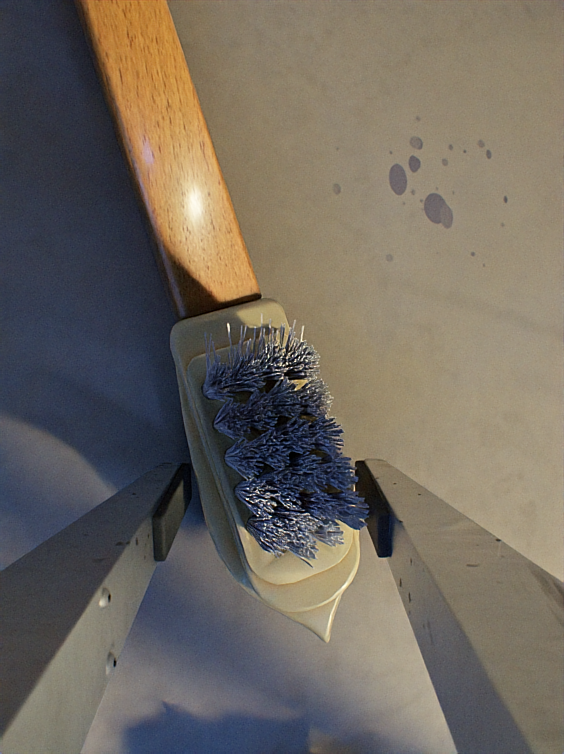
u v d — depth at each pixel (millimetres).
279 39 158
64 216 139
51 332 136
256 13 157
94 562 78
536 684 51
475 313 164
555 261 173
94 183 142
